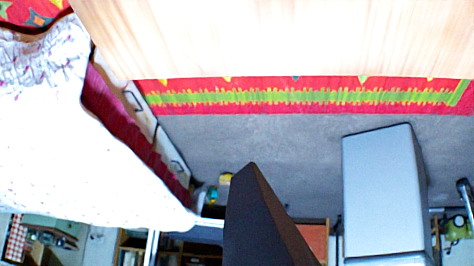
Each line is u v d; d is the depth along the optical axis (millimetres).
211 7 156
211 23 165
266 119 1686
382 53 170
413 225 1358
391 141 1577
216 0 152
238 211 95
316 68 187
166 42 180
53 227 2423
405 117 1551
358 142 1679
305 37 168
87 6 159
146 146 1581
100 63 1210
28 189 1500
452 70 173
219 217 3229
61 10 1138
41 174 1487
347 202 1583
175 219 1918
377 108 1507
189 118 1742
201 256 3053
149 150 1607
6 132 1126
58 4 1112
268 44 175
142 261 3163
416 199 1399
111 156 1231
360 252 1446
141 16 164
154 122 1721
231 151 2028
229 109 1629
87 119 1036
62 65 1000
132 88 1474
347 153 1690
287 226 83
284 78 1391
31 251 2885
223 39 174
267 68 191
